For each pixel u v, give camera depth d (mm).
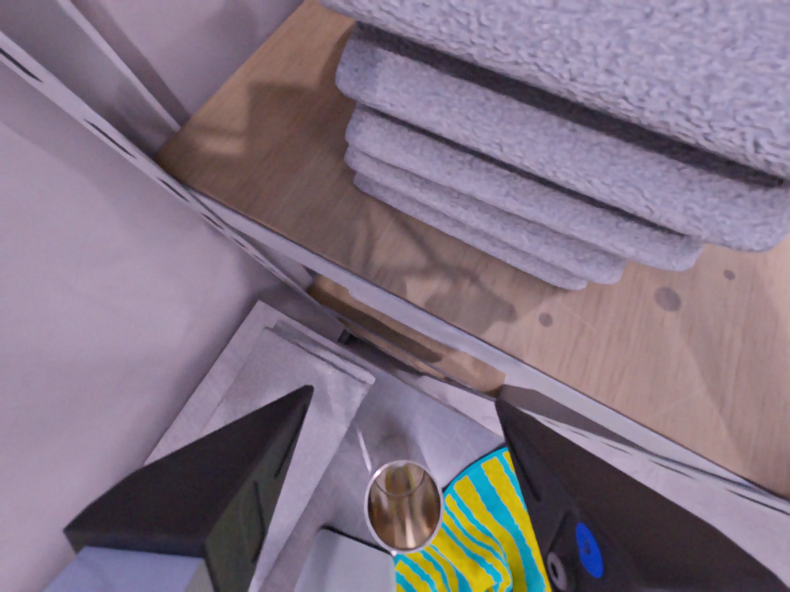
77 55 114
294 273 396
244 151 156
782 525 1010
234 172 151
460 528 267
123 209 175
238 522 54
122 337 217
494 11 53
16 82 115
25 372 169
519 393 377
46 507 229
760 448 114
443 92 72
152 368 262
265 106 166
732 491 124
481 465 288
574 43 51
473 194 94
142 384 260
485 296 132
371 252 138
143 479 55
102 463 262
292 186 149
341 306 465
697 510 1021
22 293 150
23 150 126
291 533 273
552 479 64
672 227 70
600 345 126
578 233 88
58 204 146
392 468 289
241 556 57
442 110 73
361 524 275
